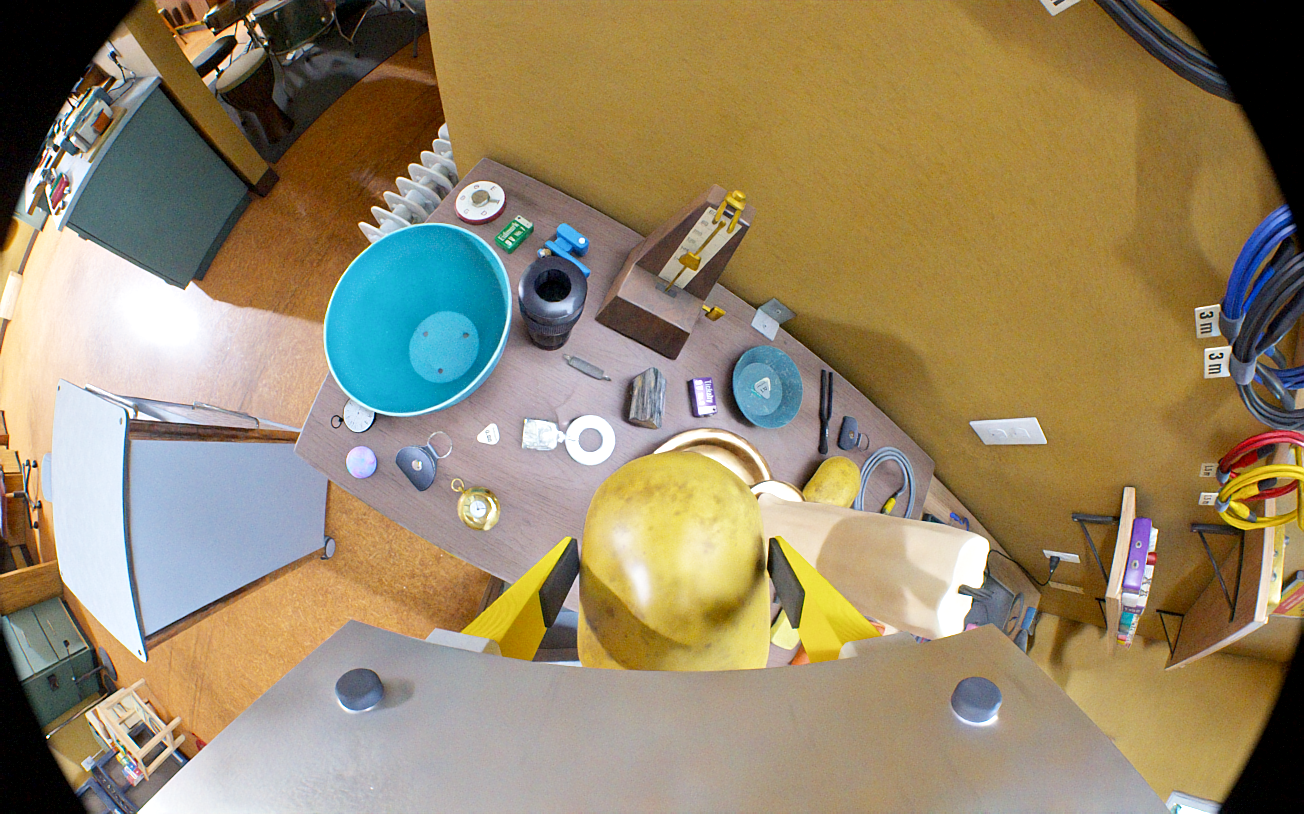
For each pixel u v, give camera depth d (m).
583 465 0.432
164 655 0.564
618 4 0.159
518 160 0.396
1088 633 0.898
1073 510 0.422
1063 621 1.080
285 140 0.828
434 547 1.093
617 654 0.091
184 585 0.299
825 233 0.319
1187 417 0.121
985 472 0.538
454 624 1.098
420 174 0.581
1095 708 0.630
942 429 0.514
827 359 0.535
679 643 0.085
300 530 0.764
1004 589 0.765
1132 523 0.253
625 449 0.446
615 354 0.444
